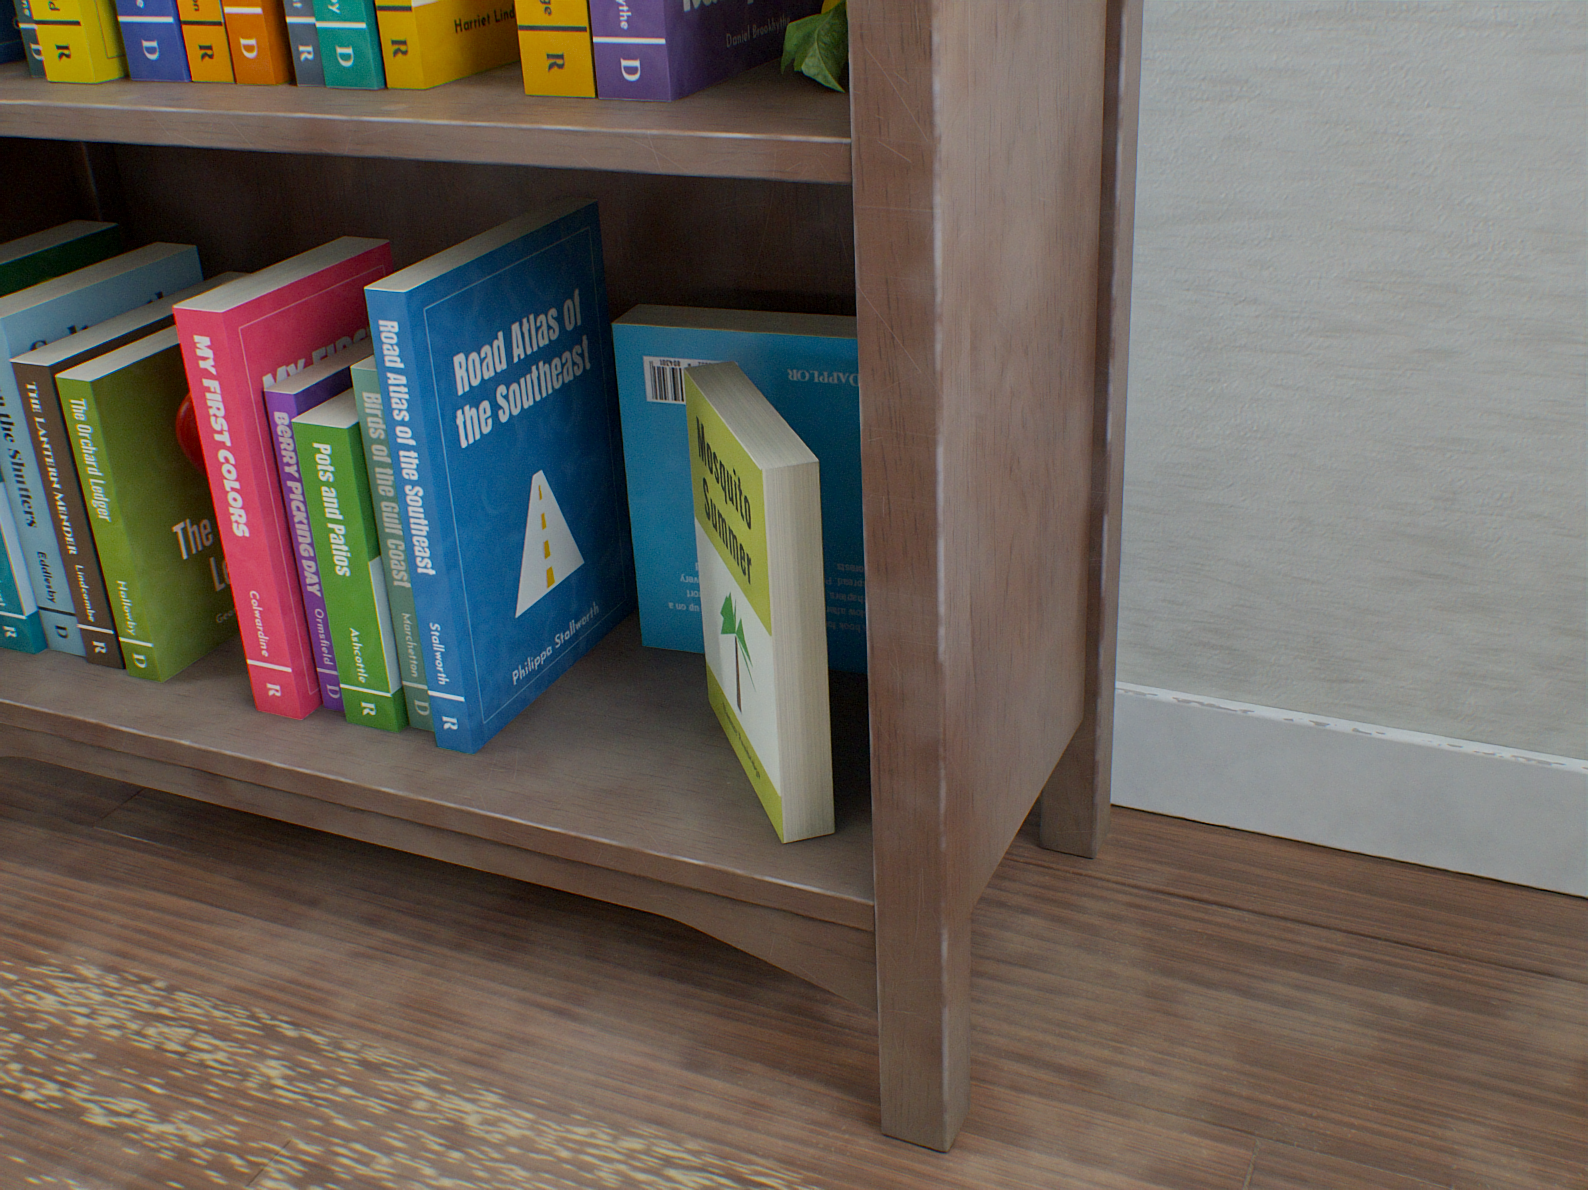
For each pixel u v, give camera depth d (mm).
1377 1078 883
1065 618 948
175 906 1066
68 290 1016
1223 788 1075
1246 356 966
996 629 827
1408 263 909
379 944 1022
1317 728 1031
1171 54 915
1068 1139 854
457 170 1077
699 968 988
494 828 891
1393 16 862
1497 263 890
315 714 990
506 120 715
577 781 912
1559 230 871
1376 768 1026
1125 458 1023
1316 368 952
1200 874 1046
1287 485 988
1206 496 1011
